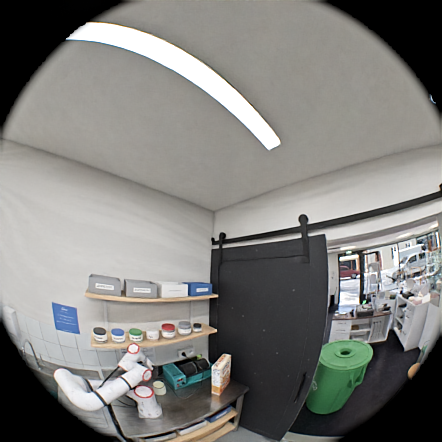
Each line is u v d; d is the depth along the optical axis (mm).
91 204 715
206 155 758
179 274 1135
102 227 761
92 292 504
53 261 443
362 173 600
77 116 321
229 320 1024
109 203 820
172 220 1190
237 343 902
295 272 783
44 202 424
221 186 1078
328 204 761
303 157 703
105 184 805
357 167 627
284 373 566
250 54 240
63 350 250
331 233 716
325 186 792
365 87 189
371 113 283
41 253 375
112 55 143
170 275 1075
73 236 591
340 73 199
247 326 898
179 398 451
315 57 185
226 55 250
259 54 235
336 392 399
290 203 966
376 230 505
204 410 367
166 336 745
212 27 142
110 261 763
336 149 580
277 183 994
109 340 492
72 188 605
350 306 3657
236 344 904
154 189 1109
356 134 436
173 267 1111
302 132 539
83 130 419
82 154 581
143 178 952
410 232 1819
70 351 294
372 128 351
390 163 434
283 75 298
